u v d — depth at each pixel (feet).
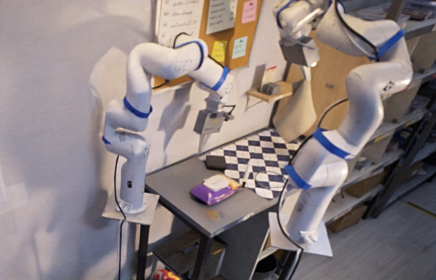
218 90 4.455
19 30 3.546
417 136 8.324
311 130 6.156
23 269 5.378
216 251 6.382
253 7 4.955
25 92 3.919
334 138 3.531
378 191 8.606
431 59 6.308
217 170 5.690
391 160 7.869
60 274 5.905
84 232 5.667
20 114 4.025
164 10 4.233
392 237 8.801
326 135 3.550
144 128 4.200
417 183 9.742
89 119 4.563
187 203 5.080
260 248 6.086
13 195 4.563
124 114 4.128
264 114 6.581
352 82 3.241
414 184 9.676
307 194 4.125
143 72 3.925
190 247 7.774
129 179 4.578
